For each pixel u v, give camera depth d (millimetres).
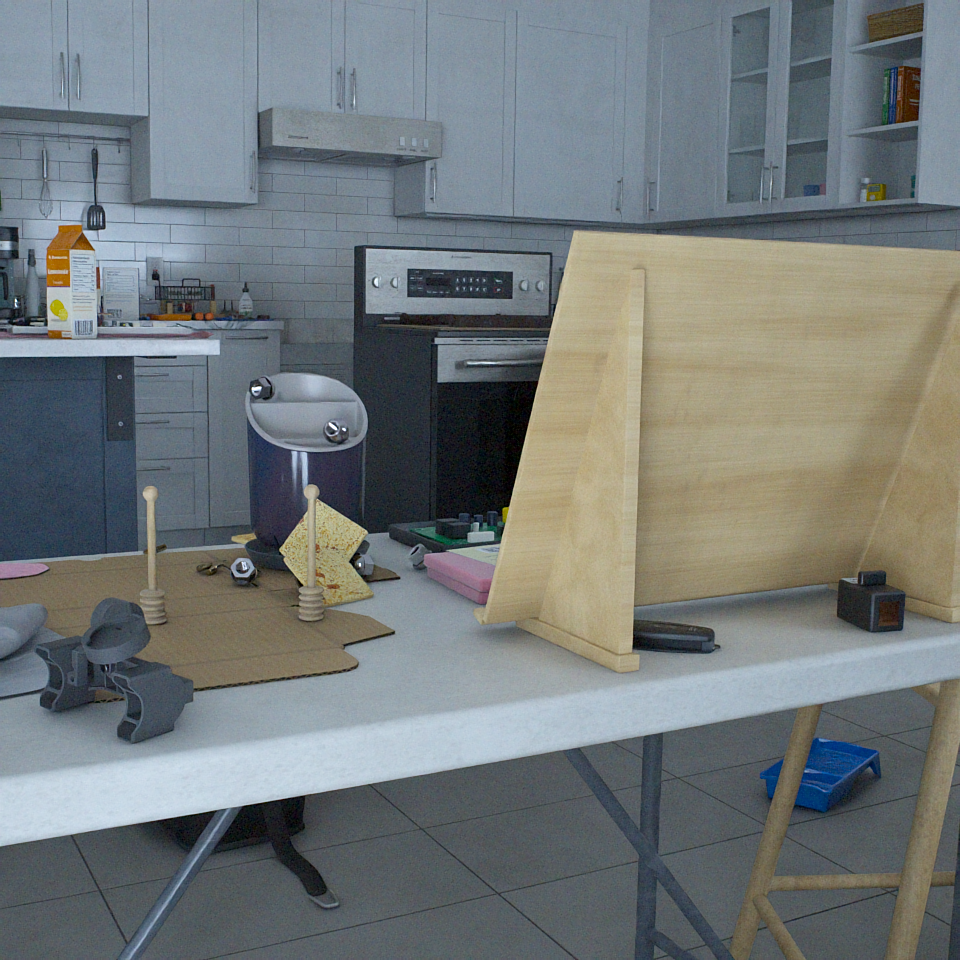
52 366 2920
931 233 5014
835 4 4956
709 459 1018
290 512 1208
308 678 888
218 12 5099
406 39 5492
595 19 5932
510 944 2003
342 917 2083
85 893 2150
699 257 910
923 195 4657
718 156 5640
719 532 1067
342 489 1219
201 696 843
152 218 5396
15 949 1953
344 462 1217
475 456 3984
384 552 1340
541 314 4704
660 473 1001
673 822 2492
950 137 4685
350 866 2275
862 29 4950
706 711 916
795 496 1086
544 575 1002
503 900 2153
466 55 5634
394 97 5501
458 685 877
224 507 5101
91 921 2049
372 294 4379
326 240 5775
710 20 5635
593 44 5930
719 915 2108
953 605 1076
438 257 4478
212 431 5028
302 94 5307
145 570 1217
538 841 2395
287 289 5719
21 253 5165
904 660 1006
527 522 966
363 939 2011
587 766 1248
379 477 4312
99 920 2053
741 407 1004
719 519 1058
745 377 990
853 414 1067
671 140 5948
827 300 987
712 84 5648
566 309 882
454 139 5660
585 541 947
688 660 948
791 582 1143
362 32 5394
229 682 865
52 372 2922
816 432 1058
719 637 1016
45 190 5177
